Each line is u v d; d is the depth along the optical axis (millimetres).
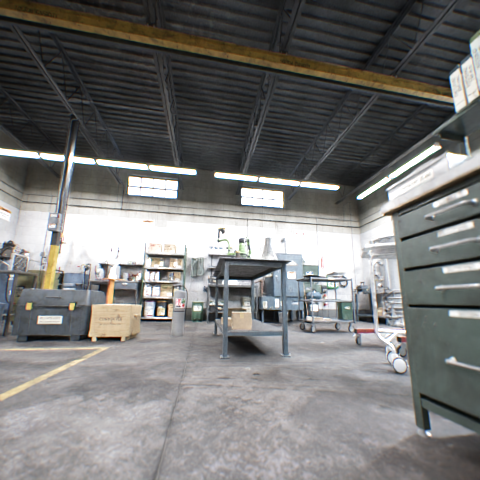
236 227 7393
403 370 1837
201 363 2058
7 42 3868
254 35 3751
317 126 5604
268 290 6799
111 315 3172
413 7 3368
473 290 793
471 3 3279
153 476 726
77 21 2827
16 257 3599
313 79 3483
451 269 866
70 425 1013
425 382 950
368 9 3398
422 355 967
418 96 3693
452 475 749
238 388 1476
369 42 3811
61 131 5961
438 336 904
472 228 803
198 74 4369
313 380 1650
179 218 7119
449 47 3883
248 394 1382
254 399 1312
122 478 716
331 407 1226
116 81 4538
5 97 4978
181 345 2881
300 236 7729
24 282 4017
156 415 1112
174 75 4433
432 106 5042
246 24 3604
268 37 3777
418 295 995
